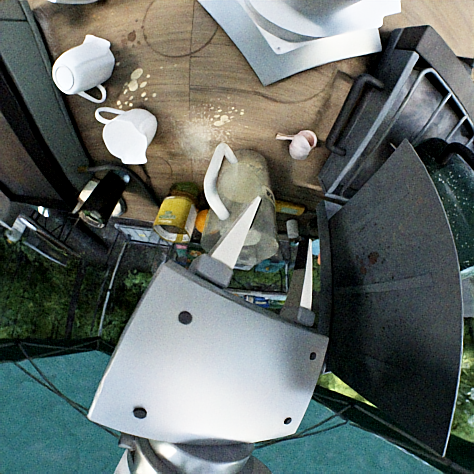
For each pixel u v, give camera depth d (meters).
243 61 0.149
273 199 0.249
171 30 0.099
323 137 0.241
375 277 0.134
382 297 0.117
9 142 0.091
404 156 0.092
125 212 0.517
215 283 0.083
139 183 0.353
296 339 0.083
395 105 0.124
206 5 0.068
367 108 0.145
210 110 0.224
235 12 0.078
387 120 0.151
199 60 0.148
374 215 0.145
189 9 0.074
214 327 0.065
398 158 0.101
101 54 0.091
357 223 0.179
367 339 0.119
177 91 0.191
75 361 0.984
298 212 0.415
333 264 0.235
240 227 0.106
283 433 0.051
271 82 0.168
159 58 0.137
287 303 0.119
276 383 0.066
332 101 0.179
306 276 0.122
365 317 0.134
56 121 0.145
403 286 0.092
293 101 0.196
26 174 0.171
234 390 0.056
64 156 0.201
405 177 0.096
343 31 0.054
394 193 0.112
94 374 1.060
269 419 0.054
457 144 0.051
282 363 0.073
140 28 0.085
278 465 0.352
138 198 0.443
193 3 0.066
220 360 0.060
